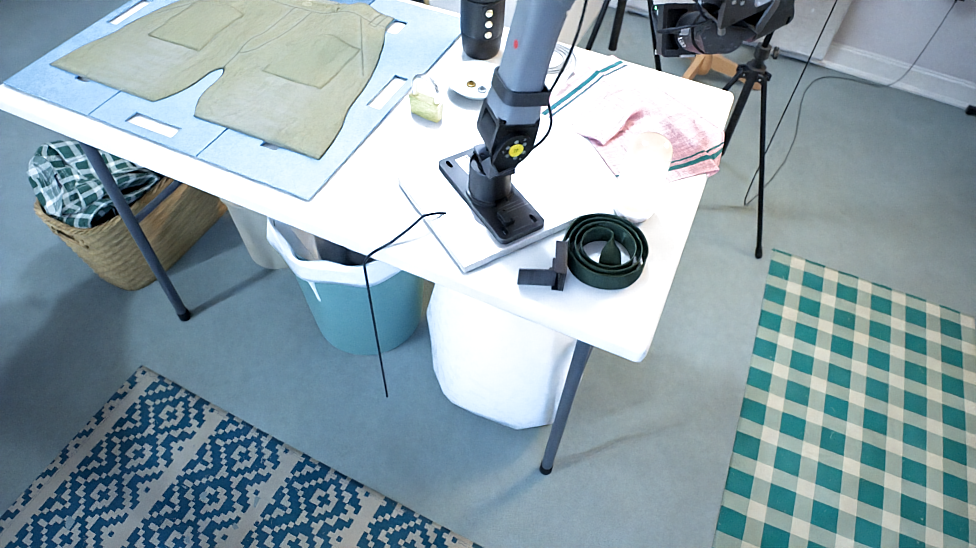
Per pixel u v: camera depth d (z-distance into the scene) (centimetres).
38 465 140.8
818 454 151.0
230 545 132.5
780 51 259.8
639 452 149.9
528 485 143.8
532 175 97.5
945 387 164.0
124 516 134.8
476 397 137.2
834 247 193.8
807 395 161.0
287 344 164.0
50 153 152.7
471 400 139.6
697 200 98.3
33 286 171.5
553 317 83.8
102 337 162.6
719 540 137.6
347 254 171.3
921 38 235.3
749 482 146.2
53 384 153.5
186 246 180.1
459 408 155.0
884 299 181.6
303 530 135.1
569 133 106.4
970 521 141.7
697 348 168.7
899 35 238.0
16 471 139.6
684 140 105.6
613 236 89.0
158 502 137.0
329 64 113.6
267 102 106.5
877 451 152.0
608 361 165.1
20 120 214.6
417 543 134.7
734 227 197.1
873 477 147.8
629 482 145.2
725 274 185.1
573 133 106.4
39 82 108.4
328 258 165.4
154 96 106.4
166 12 123.1
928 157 223.6
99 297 170.3
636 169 85.9
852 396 161.2
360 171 98.5
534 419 140.8
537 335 125.7
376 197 95.1
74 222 148.2
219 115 103.7
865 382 164.1
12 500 135.5
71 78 109.4
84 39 117.1
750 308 177.7
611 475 146.1
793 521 140.7
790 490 145.1
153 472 141.3
